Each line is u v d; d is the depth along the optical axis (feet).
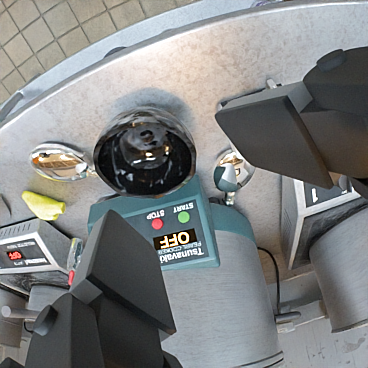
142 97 0.902
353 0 0.578
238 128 0.197
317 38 0.723
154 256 0.221
